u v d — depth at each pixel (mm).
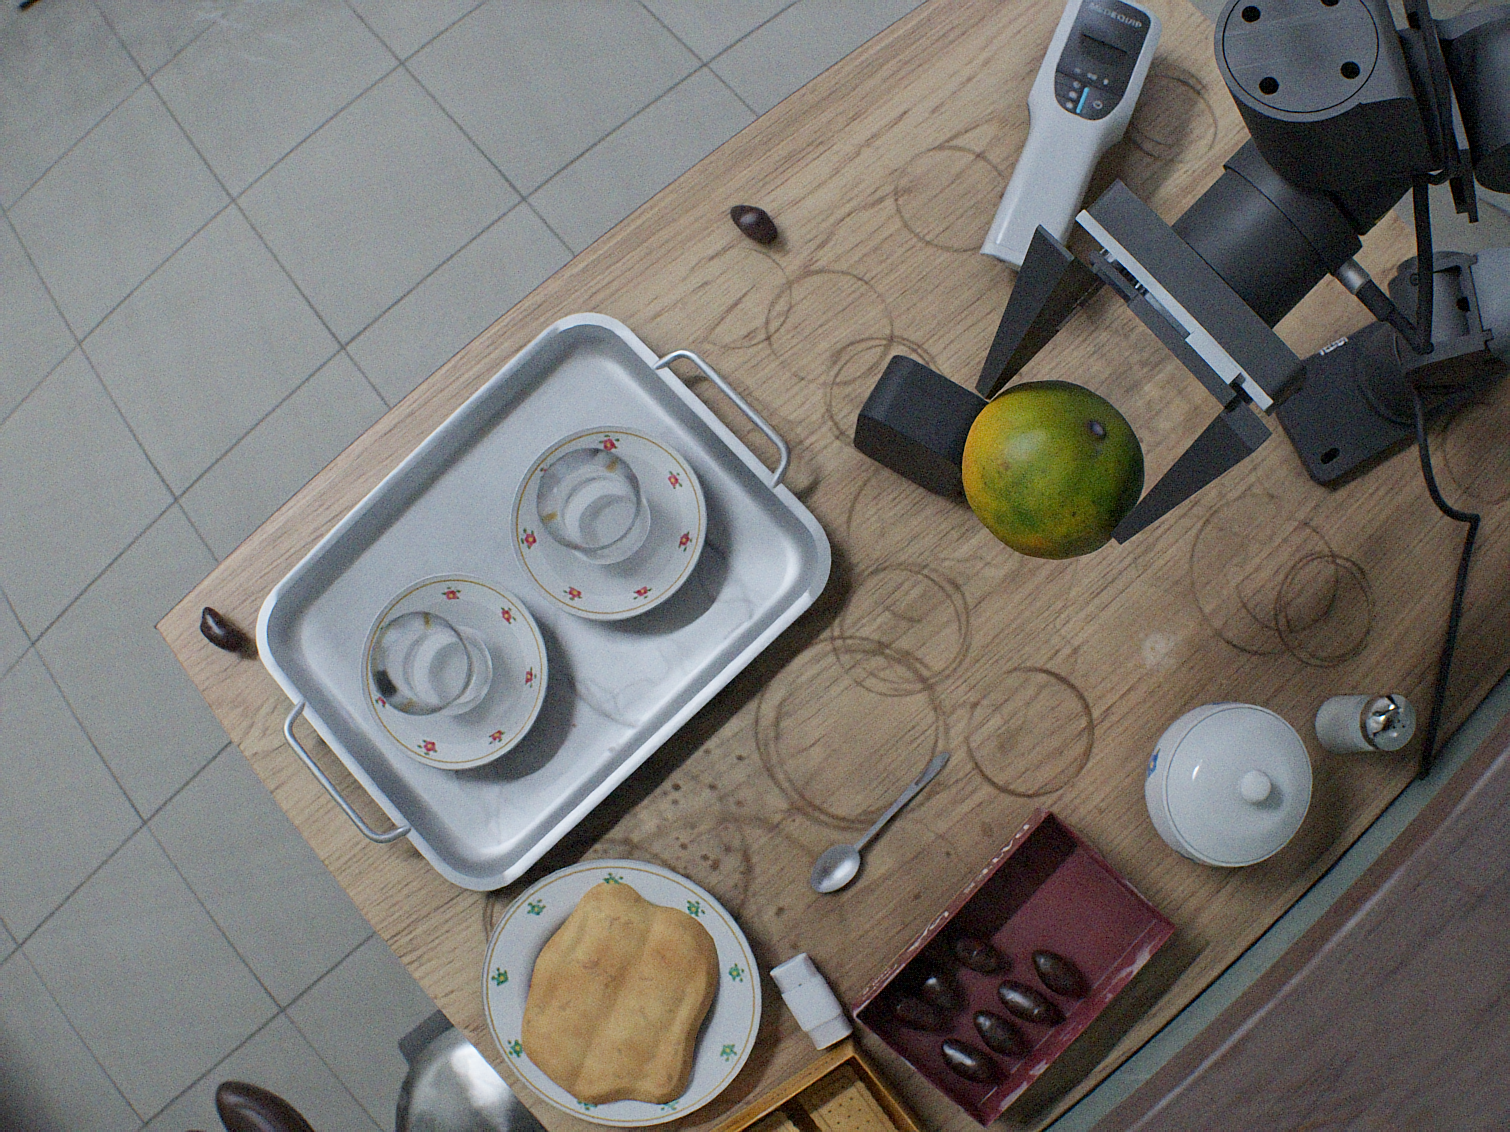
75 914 1437
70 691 1480
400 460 763
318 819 732
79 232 1573
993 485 525
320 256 1561
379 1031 1420
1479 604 748
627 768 717
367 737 736
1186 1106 251
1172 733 690
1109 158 791
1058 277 467
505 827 730
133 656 1486
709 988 697
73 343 1549
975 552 754
